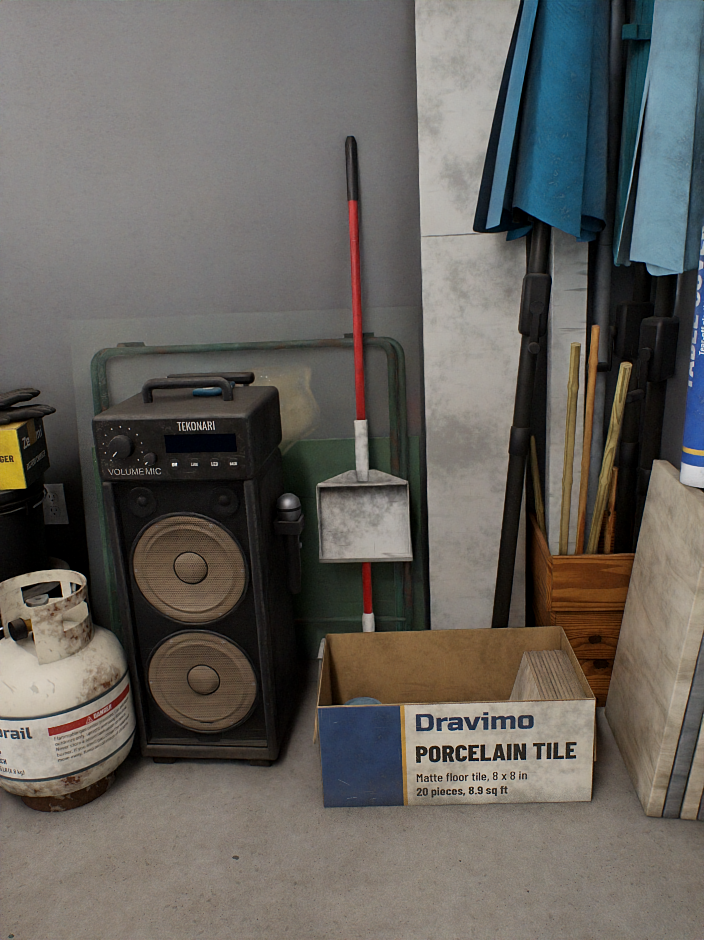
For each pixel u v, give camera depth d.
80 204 1.971
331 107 1.876
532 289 1.677
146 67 1.874
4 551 1.796
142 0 1.835
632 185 1.572
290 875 1.482
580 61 1.540
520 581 2.034
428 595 2.215
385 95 1.862
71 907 1.435
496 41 1.760
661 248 1.524
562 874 1.454
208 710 1.765
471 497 1.992
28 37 1.870
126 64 1.875
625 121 1.732
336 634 1.867
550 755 1.603
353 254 1.905
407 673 1.891
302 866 1.502
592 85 1.574
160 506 1.615
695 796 1.551
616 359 2.004
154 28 1.850
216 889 1.459
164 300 2.026
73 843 1.588
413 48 1.831
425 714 1.583
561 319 1.891
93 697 1.604
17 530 1.805
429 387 1.938
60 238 1.997
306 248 1.970
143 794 1.719
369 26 1.823
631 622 1.774
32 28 1.864
